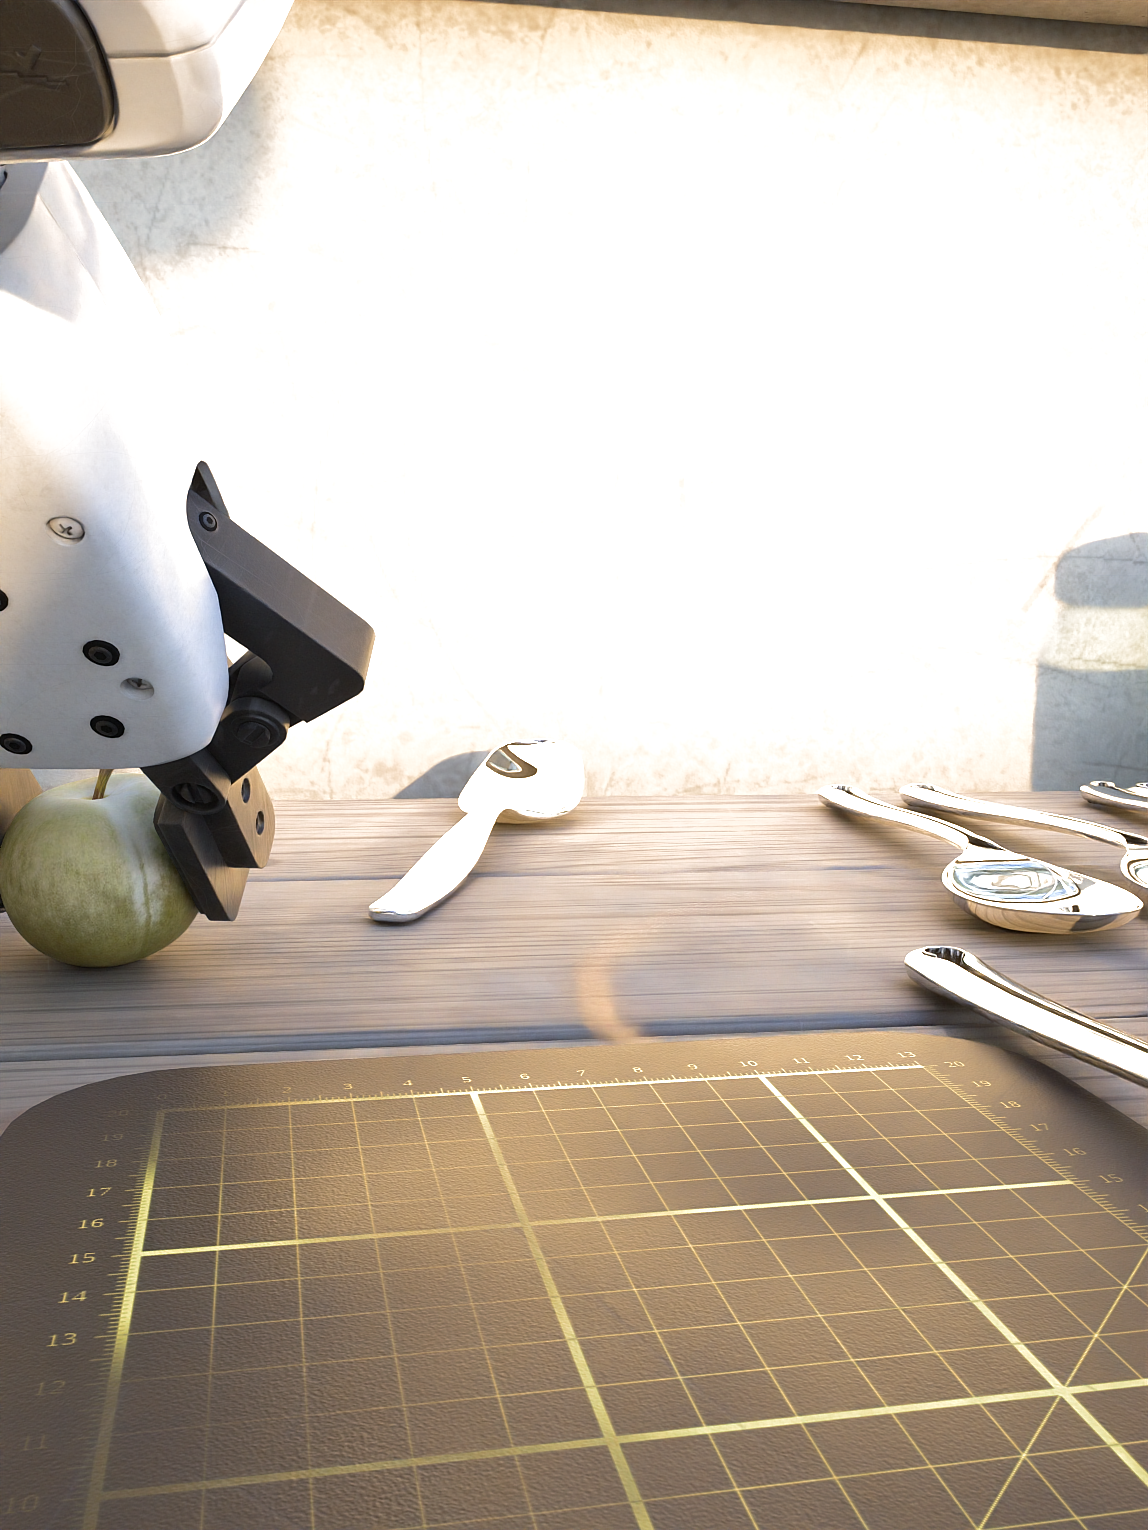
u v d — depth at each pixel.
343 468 0.570
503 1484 0.143
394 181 0.559
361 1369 0.163
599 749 0.603
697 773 0.611
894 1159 0.223
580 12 0.562
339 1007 0.303
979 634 0.624
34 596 0.230
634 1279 0.184
